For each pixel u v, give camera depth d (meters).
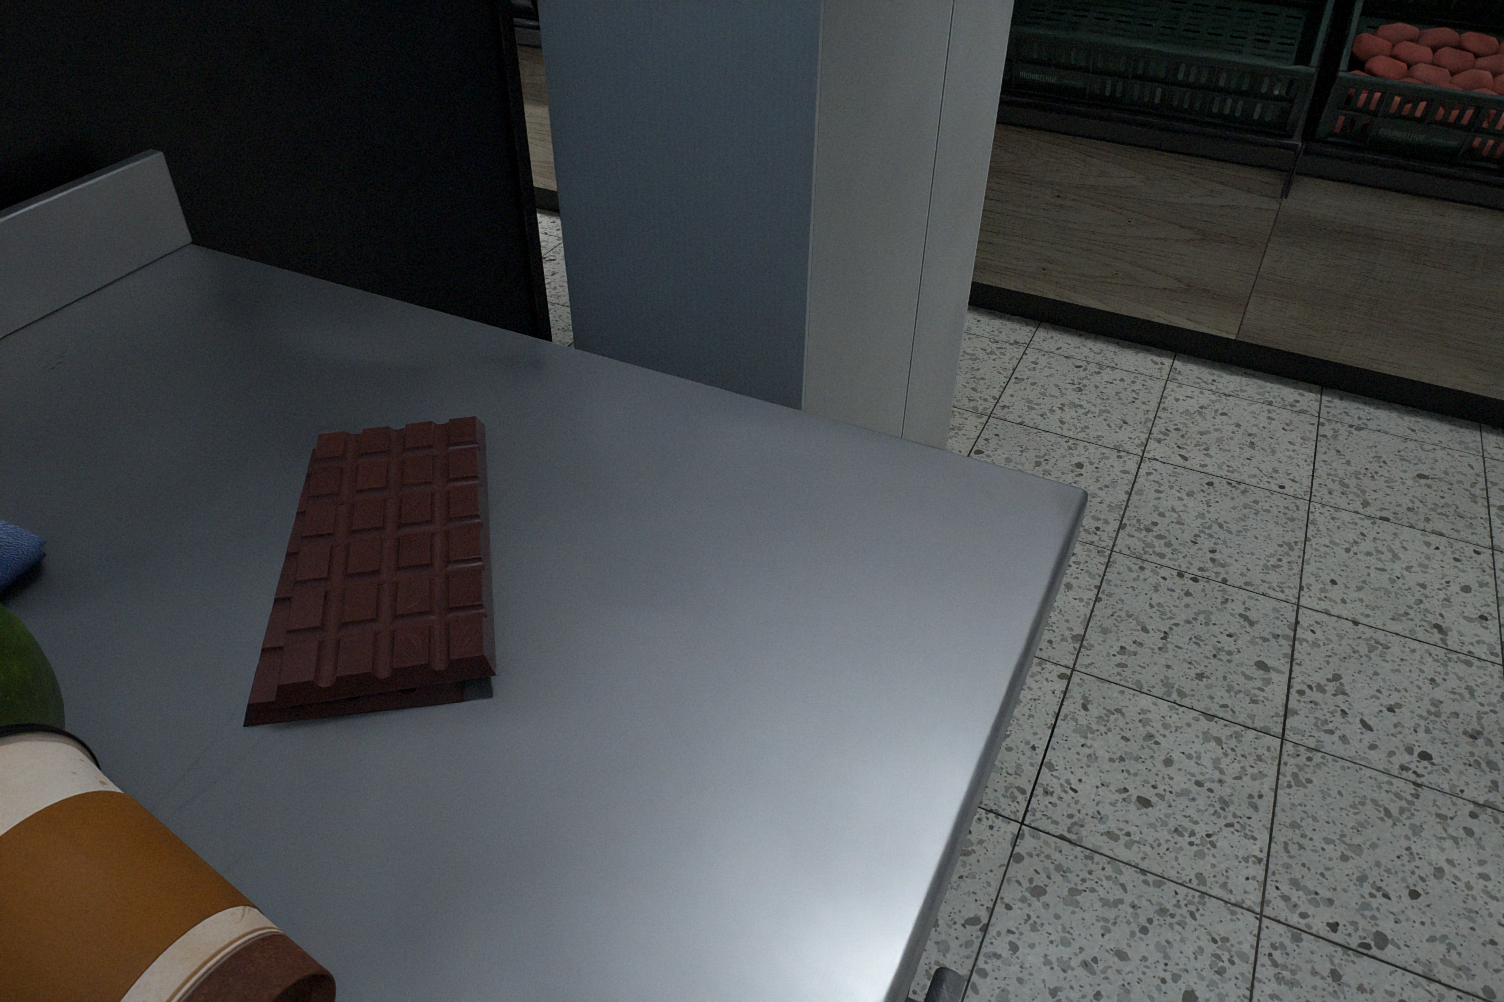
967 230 1.510
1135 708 1.536
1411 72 1.879
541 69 2.551
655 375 0.553
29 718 0.317
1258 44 2.028
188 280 0.633
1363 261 1.986
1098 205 2.149
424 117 0.882
